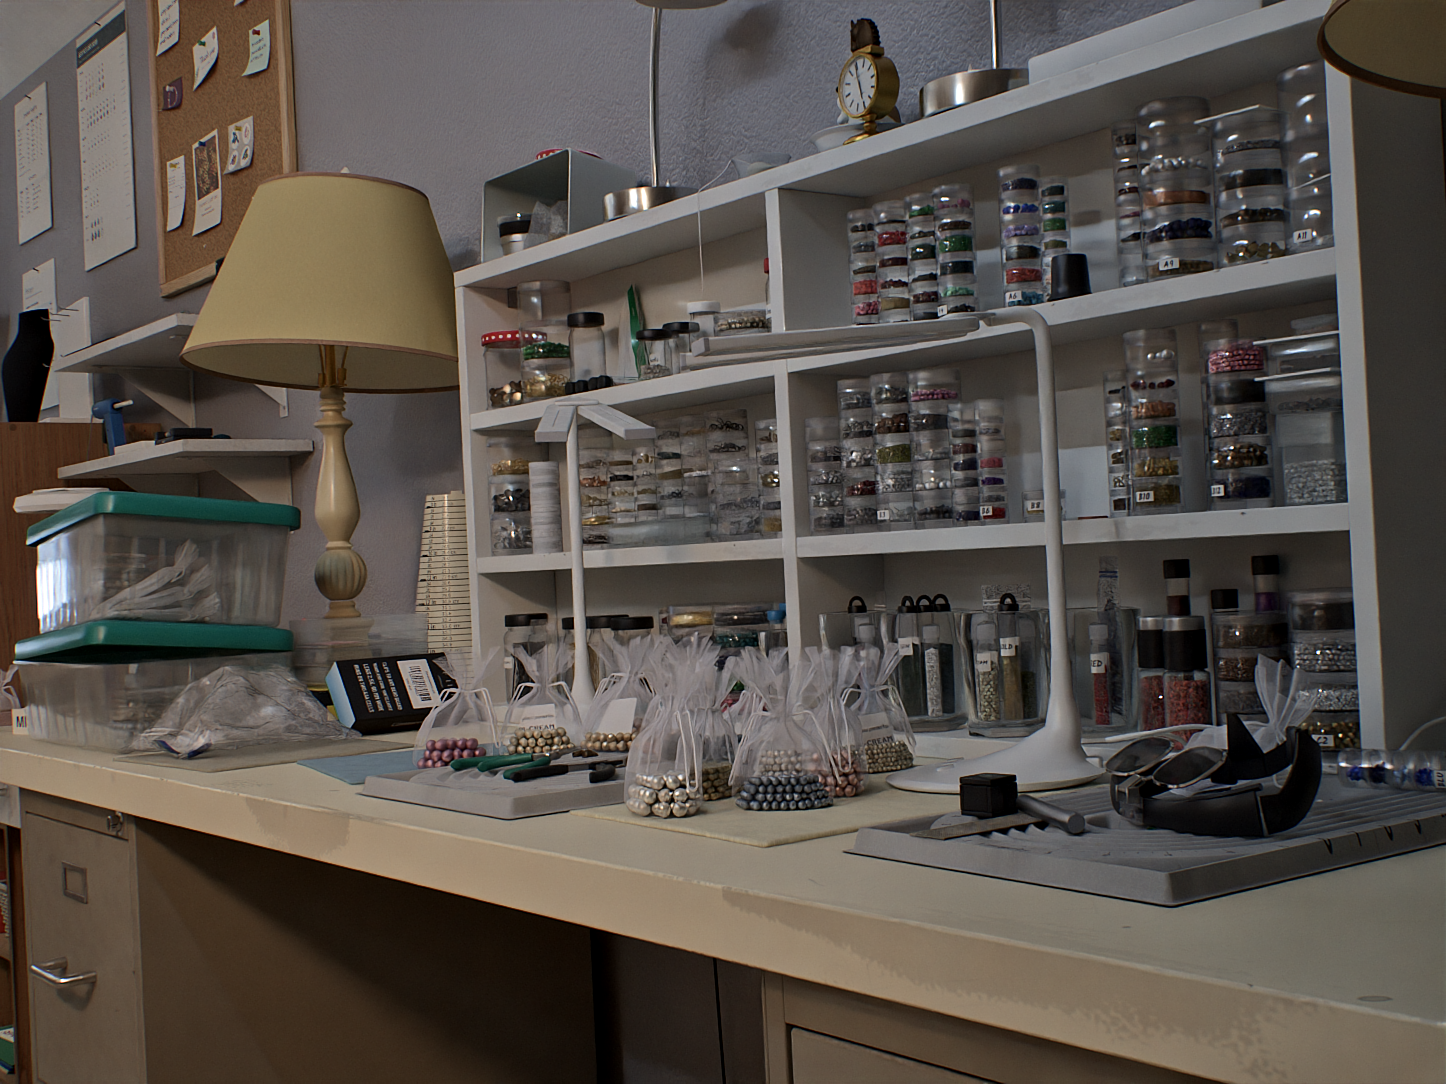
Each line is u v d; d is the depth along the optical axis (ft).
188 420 9.852
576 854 3.411
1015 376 4.878
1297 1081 2.116
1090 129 4.599
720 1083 6.176
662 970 6.433
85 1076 6.026
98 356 9.178
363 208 6.622
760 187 5.181
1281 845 2.867
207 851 5.683
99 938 5.858
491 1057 6.289
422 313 6.590
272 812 4.516
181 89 9.747
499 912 6.331
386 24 7.886
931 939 2.608
